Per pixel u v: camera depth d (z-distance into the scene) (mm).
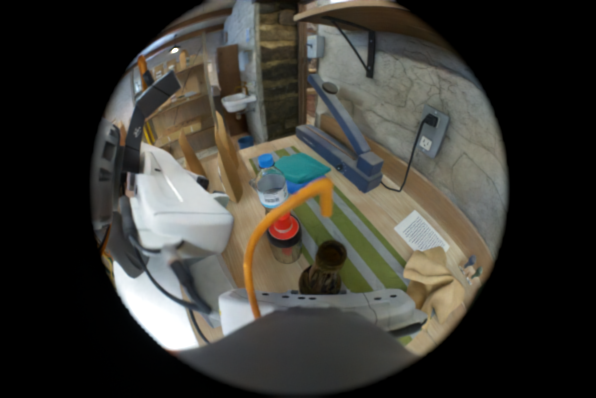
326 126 788
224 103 1632
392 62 363
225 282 307
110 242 232
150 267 375
